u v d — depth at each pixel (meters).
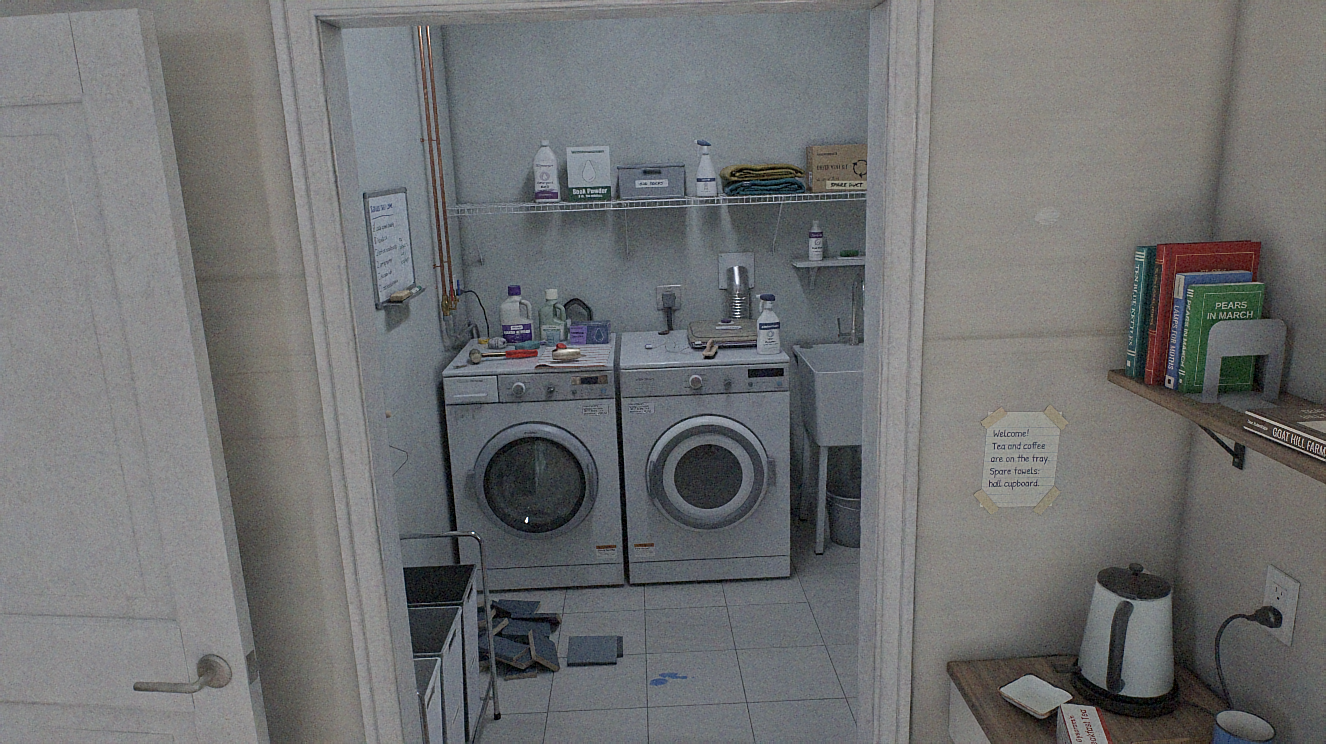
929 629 1.800
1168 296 1.481
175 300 1.419
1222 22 1.538
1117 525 1.756
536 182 4.033
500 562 3.800
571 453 3.642
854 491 4.310
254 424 1.664
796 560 4.040
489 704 3.058
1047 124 1.571
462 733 2.595
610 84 4.110
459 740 2.553
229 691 1.589
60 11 1.488
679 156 4.194
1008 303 1.645
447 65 4.073
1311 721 1.431
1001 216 1.607
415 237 3.395
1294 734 1.470
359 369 1.644
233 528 1.539
